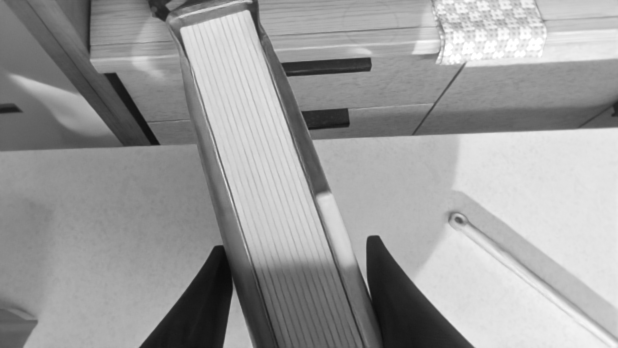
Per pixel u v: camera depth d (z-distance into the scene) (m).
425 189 0.487
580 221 0.486
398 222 0.476
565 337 0.452
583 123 0.824
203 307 0.098
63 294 0.440
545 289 0.452
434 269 0.464
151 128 0.661
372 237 0.124
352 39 0.486
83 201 0.466
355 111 0.673
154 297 0.443
